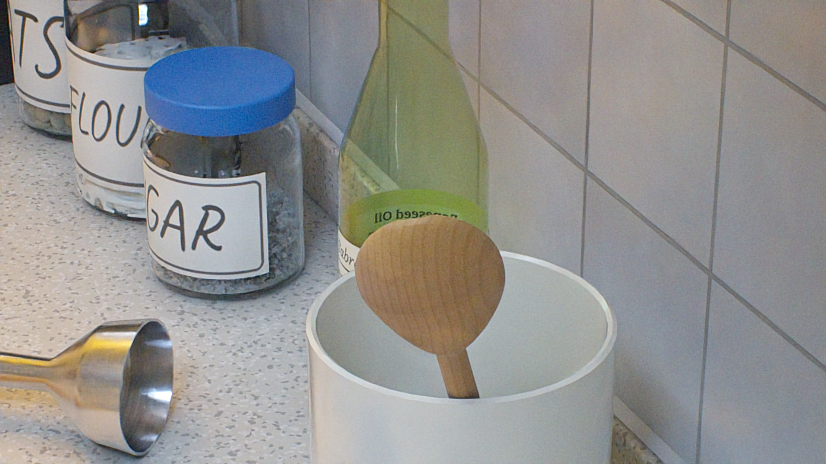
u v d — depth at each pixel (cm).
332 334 92.1
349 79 123.3
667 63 92.4
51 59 133.7
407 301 77.1
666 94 93.0
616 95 96.8
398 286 76.3
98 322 118.7
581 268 103.3
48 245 125.8
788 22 83.8
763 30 85.4
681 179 93.4
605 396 87.9
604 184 99.5
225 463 107.6
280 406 111.8
